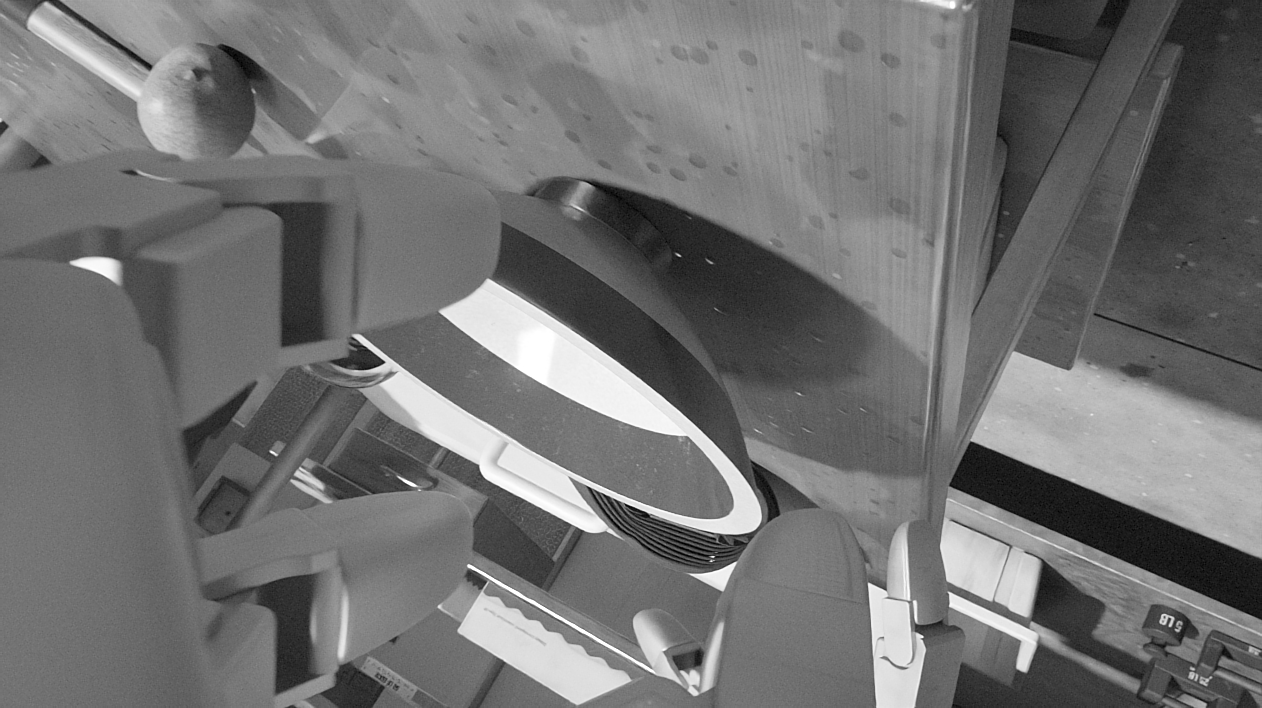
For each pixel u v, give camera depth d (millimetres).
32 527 56
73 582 55
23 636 51
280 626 164
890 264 292
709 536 517
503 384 428
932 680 423
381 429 5329
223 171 130
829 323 346
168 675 55
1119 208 901
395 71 354
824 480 497
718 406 297
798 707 90
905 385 356
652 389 267
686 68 262
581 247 296
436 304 154
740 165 289
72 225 101
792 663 96
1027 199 955
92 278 83
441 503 179
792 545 120
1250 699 2392
